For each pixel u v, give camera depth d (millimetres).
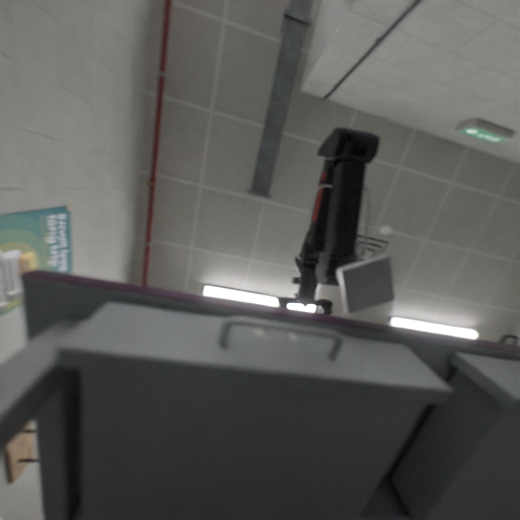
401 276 2548
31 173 948
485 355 401
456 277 2628
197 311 315
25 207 950
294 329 265
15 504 1228
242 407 269
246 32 1711
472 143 2058
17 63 812
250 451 295
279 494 332
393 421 305
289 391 268
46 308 292
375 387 266
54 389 240
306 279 617
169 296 311
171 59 1718
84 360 215
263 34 1725
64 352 210
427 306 2722
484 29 957
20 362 224
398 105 1724
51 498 322
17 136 861
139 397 248
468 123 1684
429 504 393
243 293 2368
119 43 1350
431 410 435
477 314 2842
